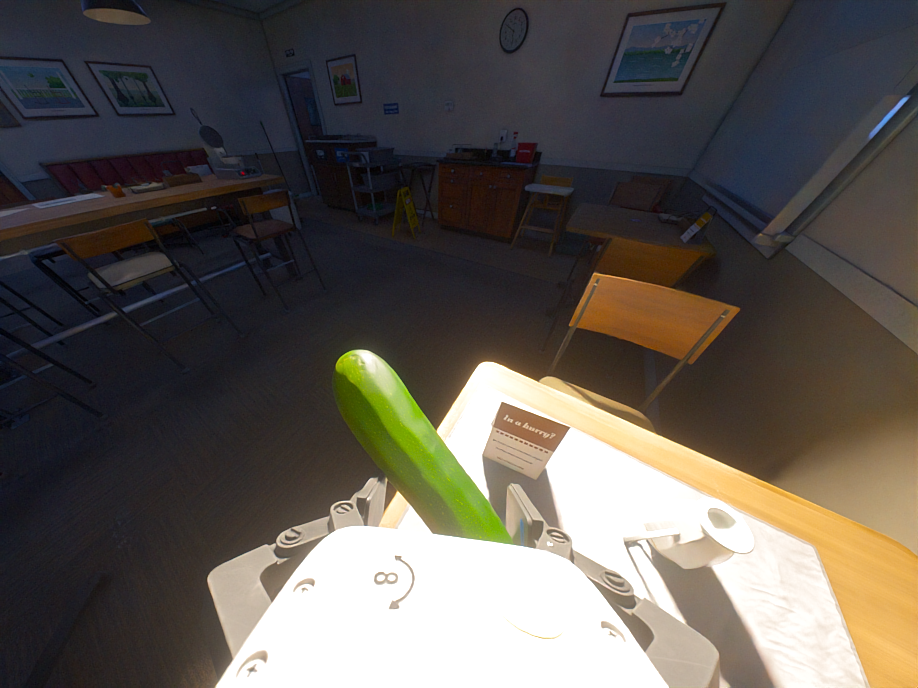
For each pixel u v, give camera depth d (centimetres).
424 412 129.0
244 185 168.6
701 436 87.6
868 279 55.6
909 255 49.9
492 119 276.9
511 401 51.2
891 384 45.4
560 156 263.2
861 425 47.5
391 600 5.6
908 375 43.6
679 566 31.3
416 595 5.8
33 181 249.5
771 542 32.8
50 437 114.7
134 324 123.8
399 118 334.1
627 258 101.5
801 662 24.6
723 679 24.1
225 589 7.0
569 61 217.5
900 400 43.4
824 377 57.6
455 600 5.8
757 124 128.4
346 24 298.2
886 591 28.4
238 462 108.5
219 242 321.6
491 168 266.3
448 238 328.2
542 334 177.5
